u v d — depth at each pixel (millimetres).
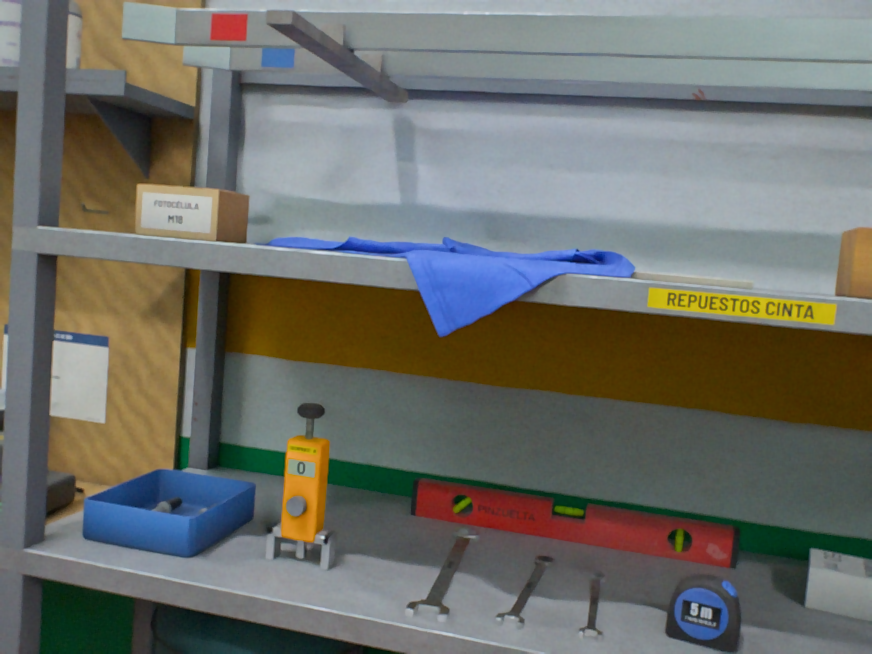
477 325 1275
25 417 957
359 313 1321
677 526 1125
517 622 870
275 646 1004
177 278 1377
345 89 1304
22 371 954
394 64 1148
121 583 939
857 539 1160
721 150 1172
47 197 947
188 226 973
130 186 1388
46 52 922
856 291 822
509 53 972
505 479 1279
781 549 1185
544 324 1249
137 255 908
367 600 910
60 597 1495
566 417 1250
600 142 1213
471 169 1262
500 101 1245
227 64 1208
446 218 1276
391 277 838
